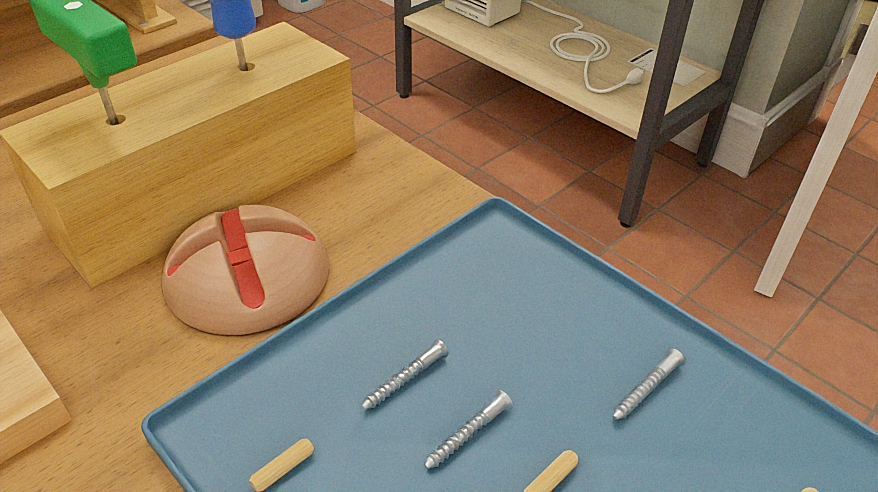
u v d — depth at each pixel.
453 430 0.330
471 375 0.353
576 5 2.038
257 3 2.421
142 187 0.387
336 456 0.320
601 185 1.852
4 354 0.339
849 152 1.979
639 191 1.652
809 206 1.385
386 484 0.310
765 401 0.343
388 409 0.338
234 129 0.412
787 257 1.476
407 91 2.132
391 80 2.224
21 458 0.319
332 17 2.540
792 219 1.421
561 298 0.392
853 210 1.793
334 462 0.318
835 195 1.836
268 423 0.332
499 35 1.893
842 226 1.747
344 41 2.408
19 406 0.318
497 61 1.790
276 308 0.372
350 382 0.349
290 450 0.312
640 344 0.369
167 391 0.347
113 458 0.320
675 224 1.744
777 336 1.487
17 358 0.338
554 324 0.378
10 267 0.408
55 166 0.363
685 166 1.919
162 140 0.381
